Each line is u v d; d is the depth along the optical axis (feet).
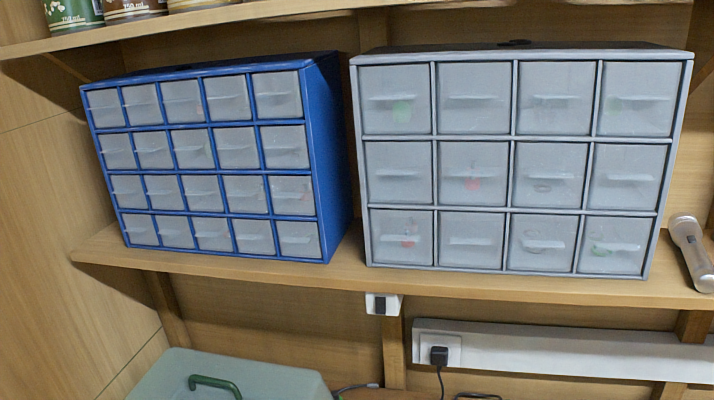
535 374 3.021
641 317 2.621
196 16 1.708
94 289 2.924
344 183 2.443
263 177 2.097
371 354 3.322
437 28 2.233
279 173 2.058
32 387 2.423
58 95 2.579
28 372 2.400
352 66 1.759
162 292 3.458
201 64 2.301
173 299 3.591
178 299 3.628
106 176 2.355
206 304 3.558
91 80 2.386
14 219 2.323
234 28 2.504
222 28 2.522
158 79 2.007
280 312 3.372
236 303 3.457
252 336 3.577
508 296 1.895
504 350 2.816
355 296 3.117
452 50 1.771
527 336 2.730
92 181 2.893
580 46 1.708
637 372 2.632
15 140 2.311
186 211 2.312
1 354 2.241
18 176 2.340
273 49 2.503
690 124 2.087
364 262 2.199
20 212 2.359
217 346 3.757
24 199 2.383
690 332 2.439
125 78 2.139
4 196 2.259
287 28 2.430
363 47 2.249
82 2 2.043
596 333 2.666
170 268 2.359
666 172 1.607
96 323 2.936
